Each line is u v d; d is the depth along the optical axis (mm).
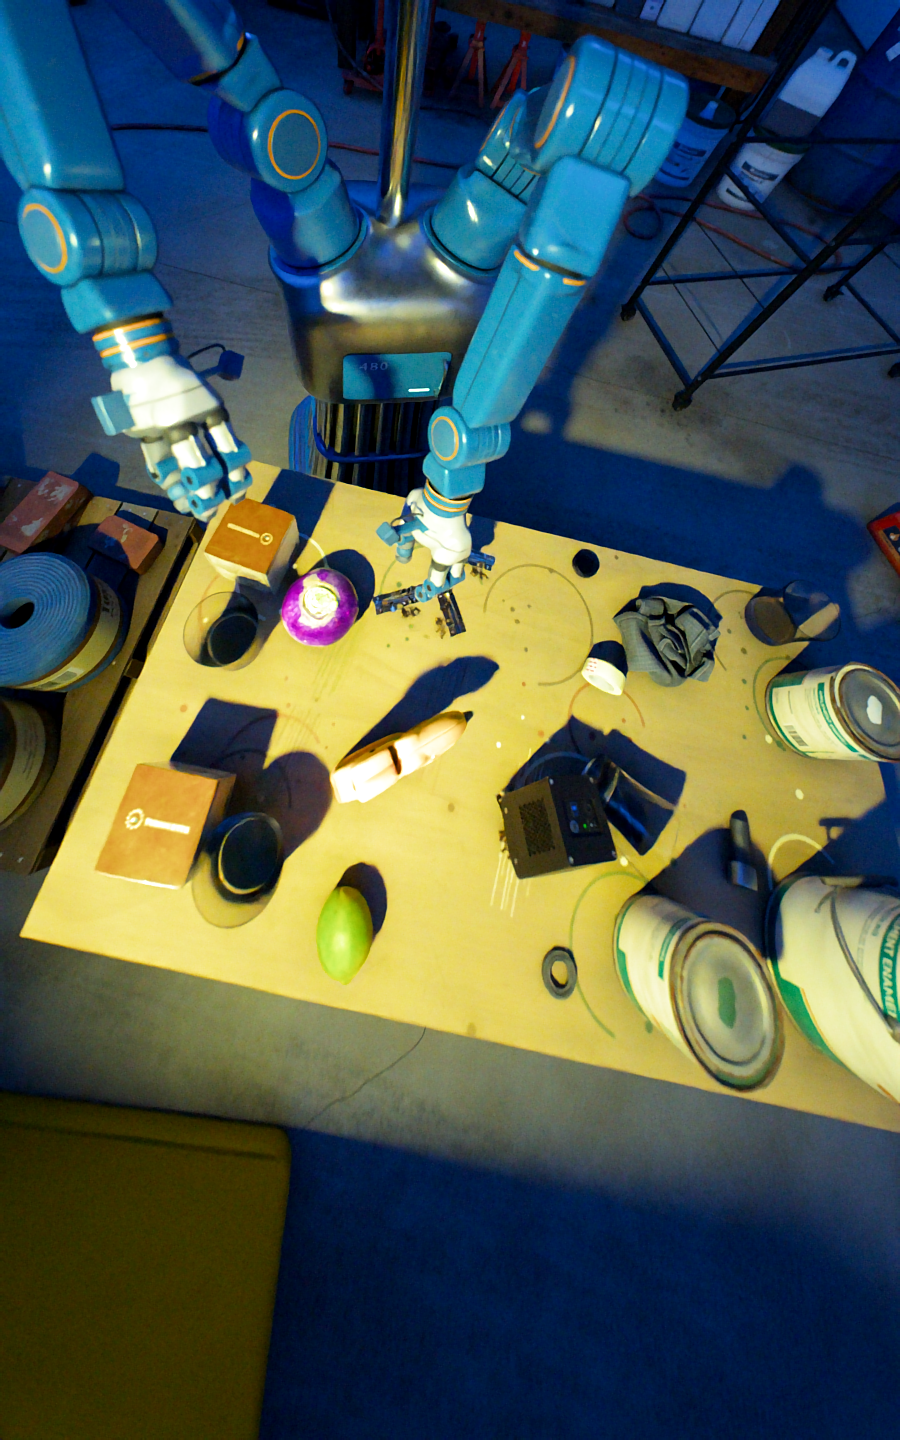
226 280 1990
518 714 672
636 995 518
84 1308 599
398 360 823
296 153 612
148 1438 504
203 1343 586
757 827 644
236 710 627
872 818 669
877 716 620
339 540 759
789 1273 918
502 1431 795
